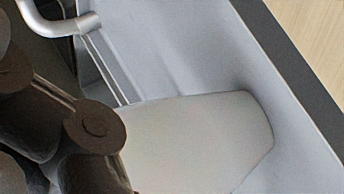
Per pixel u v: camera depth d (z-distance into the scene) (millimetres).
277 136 603
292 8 367
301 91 486
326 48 355
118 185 155
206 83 704
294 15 368
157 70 839
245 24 503
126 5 830
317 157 550
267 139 605
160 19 740
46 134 156
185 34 692
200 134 565
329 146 472
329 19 339
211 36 633
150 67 861
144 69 890
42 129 156
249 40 563
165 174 542
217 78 669
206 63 677
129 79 966
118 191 154
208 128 571
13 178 125
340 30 335
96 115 162
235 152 580
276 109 579
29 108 155
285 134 586
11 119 155
